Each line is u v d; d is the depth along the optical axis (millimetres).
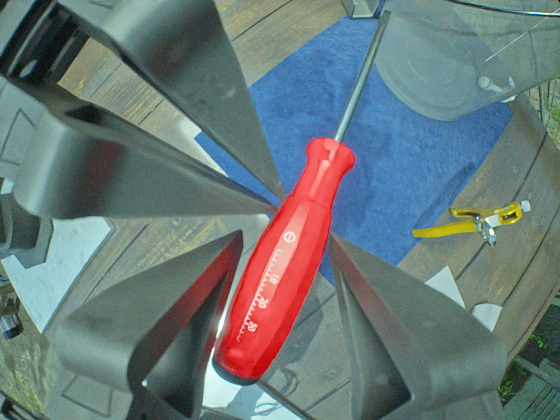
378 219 394
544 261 388
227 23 405
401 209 393
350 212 395
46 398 1294
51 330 413
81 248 392
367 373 64
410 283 61
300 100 398
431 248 396
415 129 393
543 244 388
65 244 393
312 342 400
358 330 74
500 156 392
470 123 390
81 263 392
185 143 406
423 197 393
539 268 388
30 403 1302
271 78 399
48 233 385
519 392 918
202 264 71
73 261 393
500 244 392
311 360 400
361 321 77
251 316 87
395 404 60
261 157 73
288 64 398
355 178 395
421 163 393
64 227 393
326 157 101
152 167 54
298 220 94
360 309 80
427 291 56
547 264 387
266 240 96
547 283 387
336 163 102
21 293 397
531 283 389
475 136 390
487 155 389
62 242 393
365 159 395
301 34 402
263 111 399
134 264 407
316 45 397
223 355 87
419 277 396
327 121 397
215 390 386
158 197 59
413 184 393
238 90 58
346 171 106
